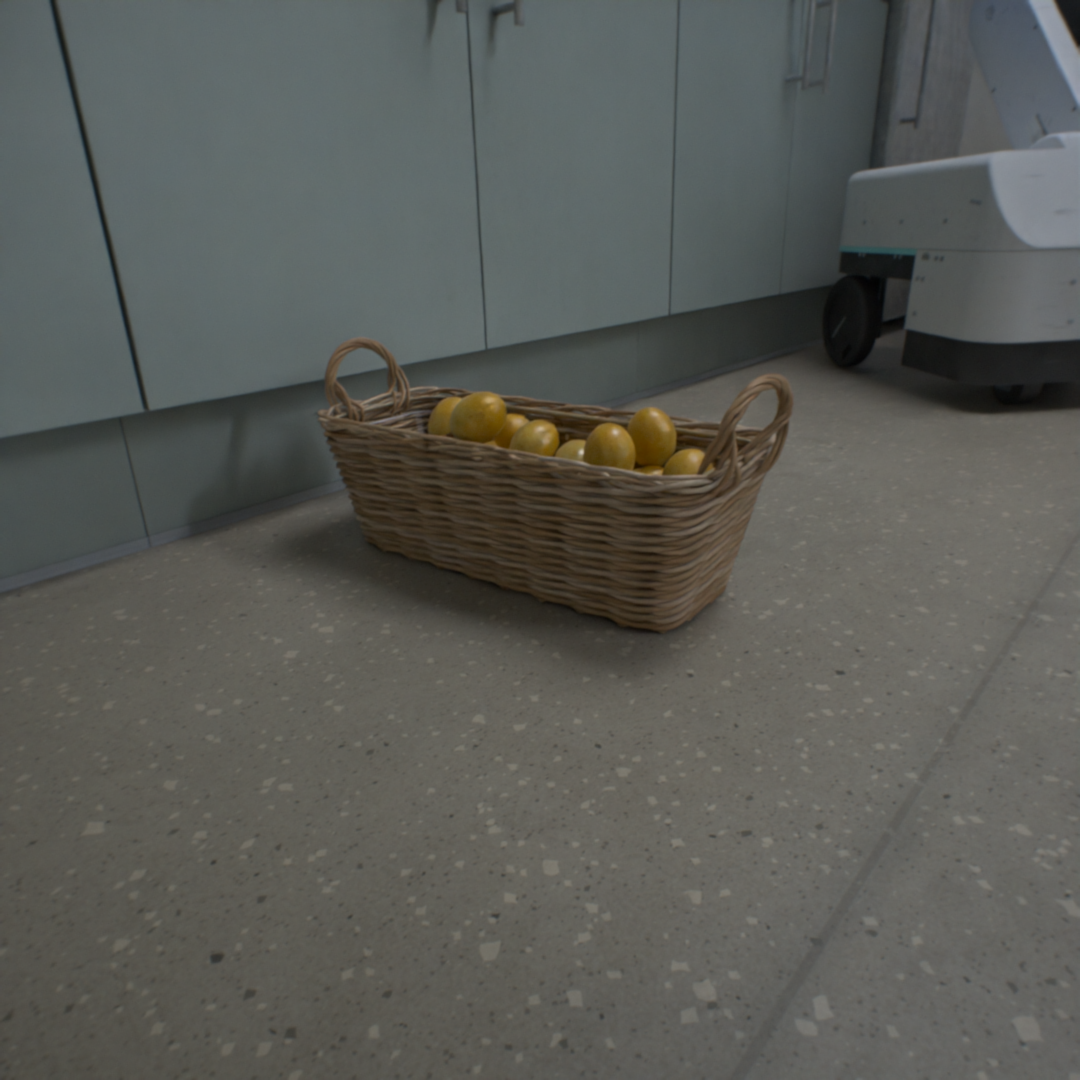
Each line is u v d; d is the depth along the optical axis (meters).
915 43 1.812
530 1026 0.324
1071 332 1.222
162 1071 0.313
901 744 0.488
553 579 0.666
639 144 1.207
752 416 1.308
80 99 0.652
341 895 0.391
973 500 0.894
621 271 1.241
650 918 0.372
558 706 0.537
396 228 0.907
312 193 0.820
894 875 0.392
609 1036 0.319
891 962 0.347
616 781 0.463
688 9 1.226
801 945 0.356
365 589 0.722
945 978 0.340
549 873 0.399
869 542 0.789
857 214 1.553
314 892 0.393
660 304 1.343
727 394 1.479
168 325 0.740
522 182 1.040
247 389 0.812
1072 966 0.344
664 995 0.335
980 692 0.538
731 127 1.389
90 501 0.784
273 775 0.478
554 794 0.454
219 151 0.742
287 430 0.930
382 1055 0.315
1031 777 0.457
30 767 0.495
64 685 0.584
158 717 0.540
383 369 1.016
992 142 2.638
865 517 0.854
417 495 0.722
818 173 1.680
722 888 0.387
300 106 0.791
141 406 0.738
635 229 1.245
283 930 0.373
